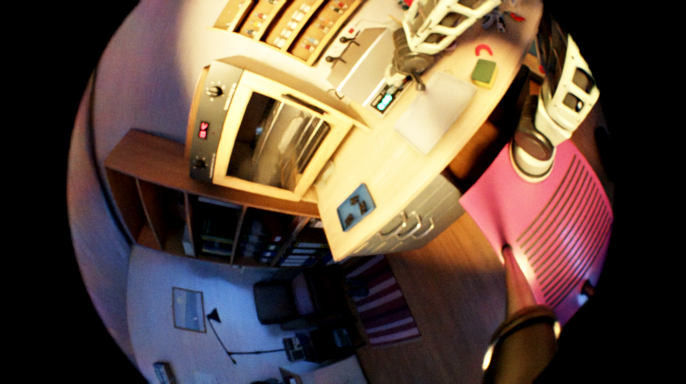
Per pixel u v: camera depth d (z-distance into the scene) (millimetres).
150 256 1031
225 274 1657
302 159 763
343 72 476
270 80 391
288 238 1084
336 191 753
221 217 926
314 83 737
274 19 442
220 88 348
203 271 1480
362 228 585
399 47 246
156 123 503
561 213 198
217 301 1343
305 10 426
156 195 616
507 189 396
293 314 1559
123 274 513
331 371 987
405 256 1286
